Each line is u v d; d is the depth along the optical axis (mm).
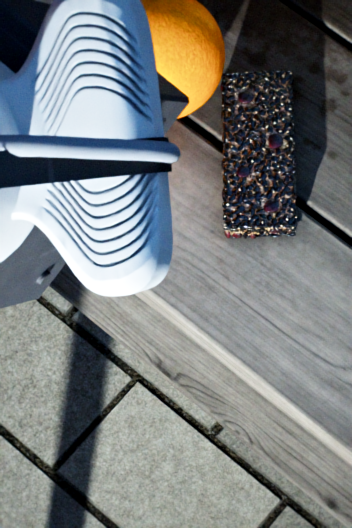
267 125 811
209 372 1439
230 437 1689
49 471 1693
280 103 816
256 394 1428
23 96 396
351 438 761
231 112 816
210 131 832
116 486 1676
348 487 1389
